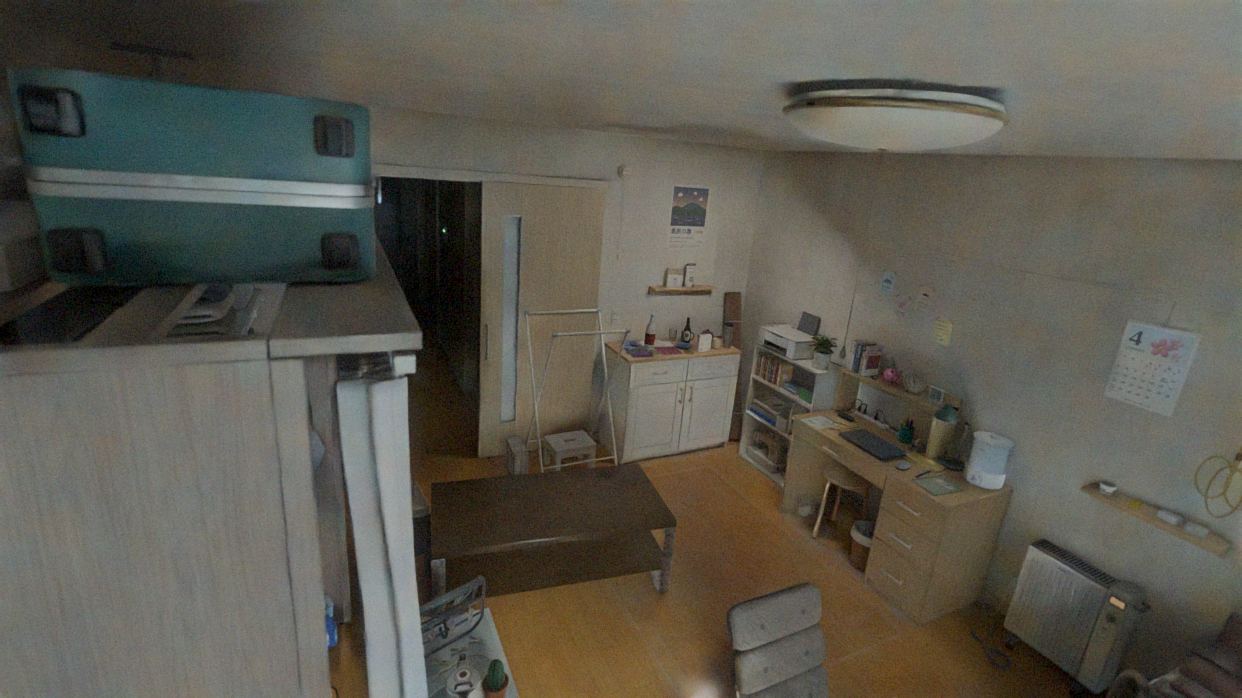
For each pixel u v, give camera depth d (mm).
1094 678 2557
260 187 722
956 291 3265
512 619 2798
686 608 2965
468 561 2932
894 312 3637
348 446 697
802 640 2386
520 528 2778
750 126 2616
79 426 515
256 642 643
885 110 1211
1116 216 2576
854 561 3382
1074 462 2776
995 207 3048
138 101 650
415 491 3048
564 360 4313
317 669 681
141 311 616
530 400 4280
